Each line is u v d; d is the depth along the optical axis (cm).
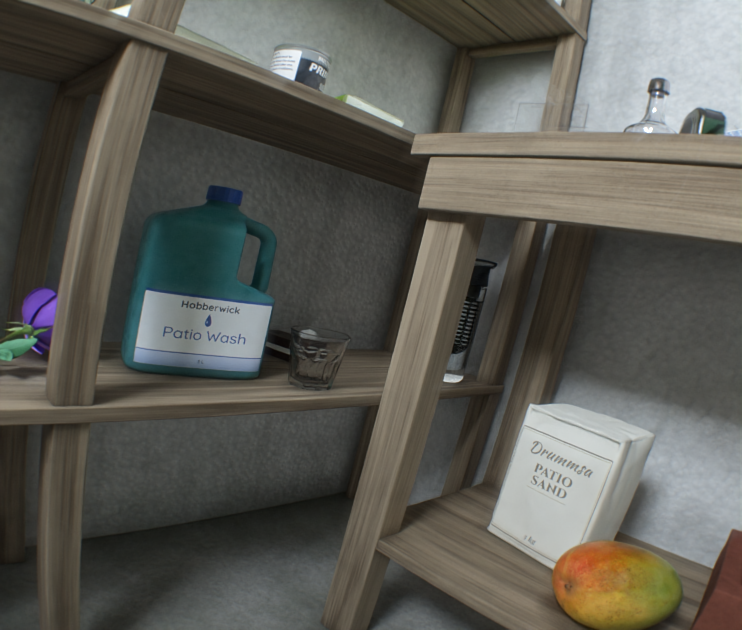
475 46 111.9
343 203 105.9
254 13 82.3
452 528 76.9
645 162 48.2
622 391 89.5
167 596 74.7
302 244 101.6
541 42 100.7
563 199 53.9
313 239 103.1
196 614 71.9
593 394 93.1
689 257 83.5
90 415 50.4
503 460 95.8
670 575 52.0
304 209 99.9
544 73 104.8
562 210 53.9
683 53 84.7
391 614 81.3
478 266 94.8
